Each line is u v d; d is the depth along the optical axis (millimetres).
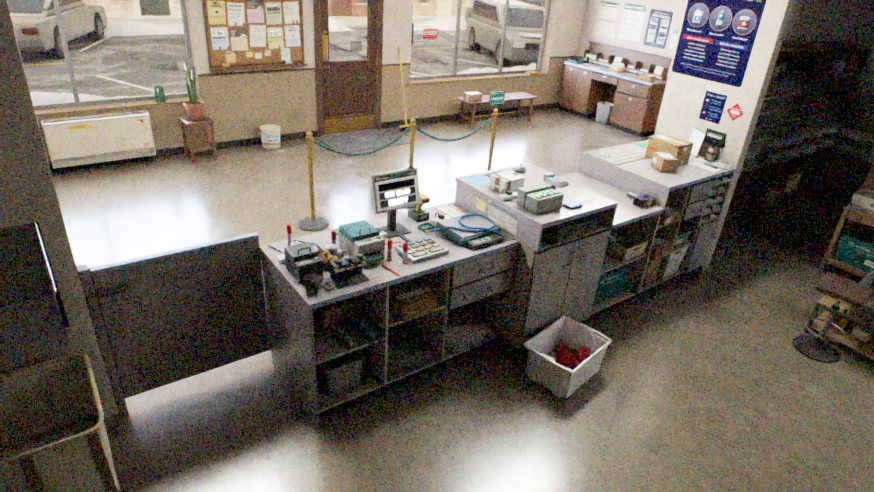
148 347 3158
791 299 5071
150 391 3431
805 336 4508
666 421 3553
